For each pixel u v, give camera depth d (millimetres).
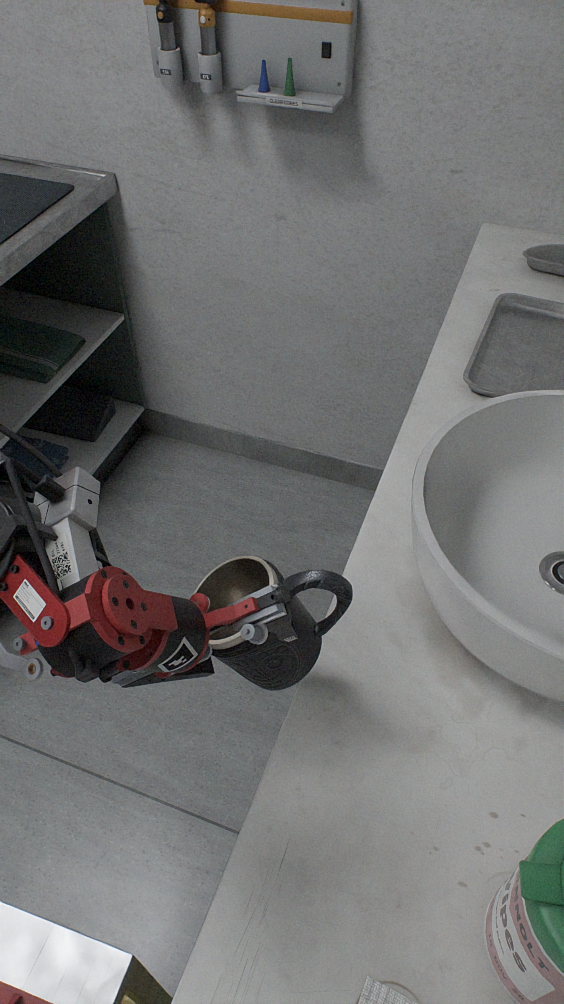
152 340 2056
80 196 1608
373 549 868
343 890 609
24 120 1692
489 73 1276
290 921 593
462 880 614
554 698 682
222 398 2122
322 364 1891
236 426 2188
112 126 1620
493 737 702
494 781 673
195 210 1697
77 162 1722
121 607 421
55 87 1603
